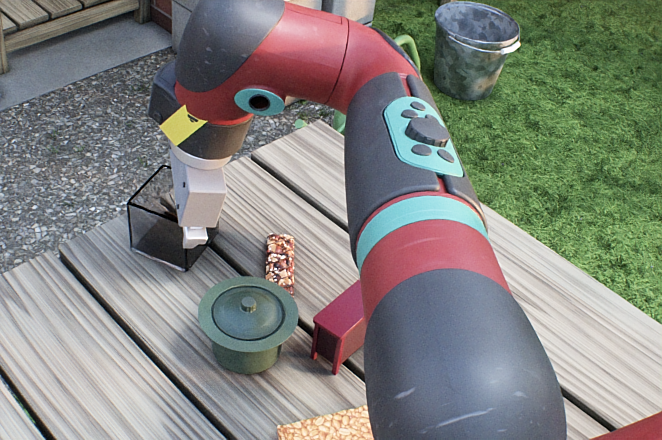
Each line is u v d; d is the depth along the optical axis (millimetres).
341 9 2415
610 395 816
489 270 449
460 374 380
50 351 790
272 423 756
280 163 1066
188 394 787
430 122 565
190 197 787
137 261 902
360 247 508
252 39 672
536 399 383
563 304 915
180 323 840
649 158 2486
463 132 2481
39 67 2527
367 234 502
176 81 747
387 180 519
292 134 1119
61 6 2585
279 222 978
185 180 796
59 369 774
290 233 965
